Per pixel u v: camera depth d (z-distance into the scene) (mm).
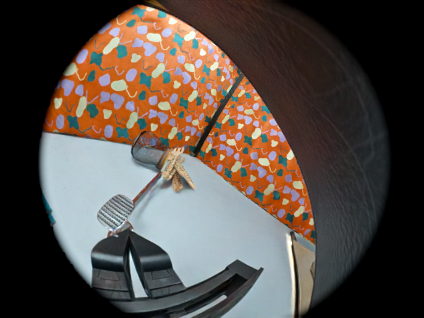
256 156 606
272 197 539
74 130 126
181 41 237
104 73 126
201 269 124
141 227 143
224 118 728
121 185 192
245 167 632
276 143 546
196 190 393
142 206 189
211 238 214
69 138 104
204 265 135
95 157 178
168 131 541
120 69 169
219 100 693
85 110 139
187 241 175
